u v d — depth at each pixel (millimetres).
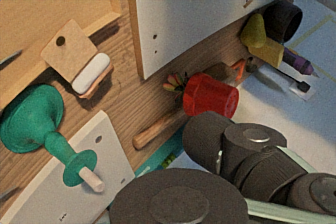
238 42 635
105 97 404
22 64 231
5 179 323
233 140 94
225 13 456
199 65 574
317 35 1063
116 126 487
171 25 372
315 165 821
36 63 246
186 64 529
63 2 216
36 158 359
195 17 400
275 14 570
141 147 572
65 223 519
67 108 349
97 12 262
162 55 416
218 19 456
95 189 276
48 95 293
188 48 459
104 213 694
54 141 278
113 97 421
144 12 307
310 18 1113
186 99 477
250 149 90
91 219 611
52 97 301
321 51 1020
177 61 495
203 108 479
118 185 618
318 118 884
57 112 328
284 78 931
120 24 312
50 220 464
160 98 546
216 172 108
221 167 105
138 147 567
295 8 555
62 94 322
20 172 345
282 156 86
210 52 567
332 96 930
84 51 273
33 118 278
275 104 884
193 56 526
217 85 462
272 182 81
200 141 107
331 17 1147
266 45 635
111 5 268
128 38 346
